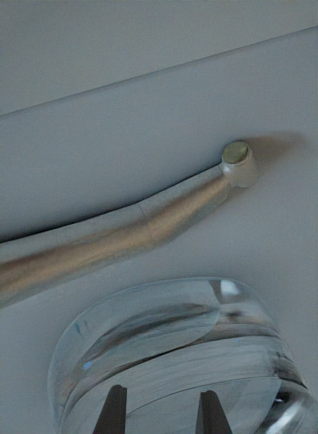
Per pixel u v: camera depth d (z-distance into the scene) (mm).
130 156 244
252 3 219
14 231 250
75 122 228
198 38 221
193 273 297
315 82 248
